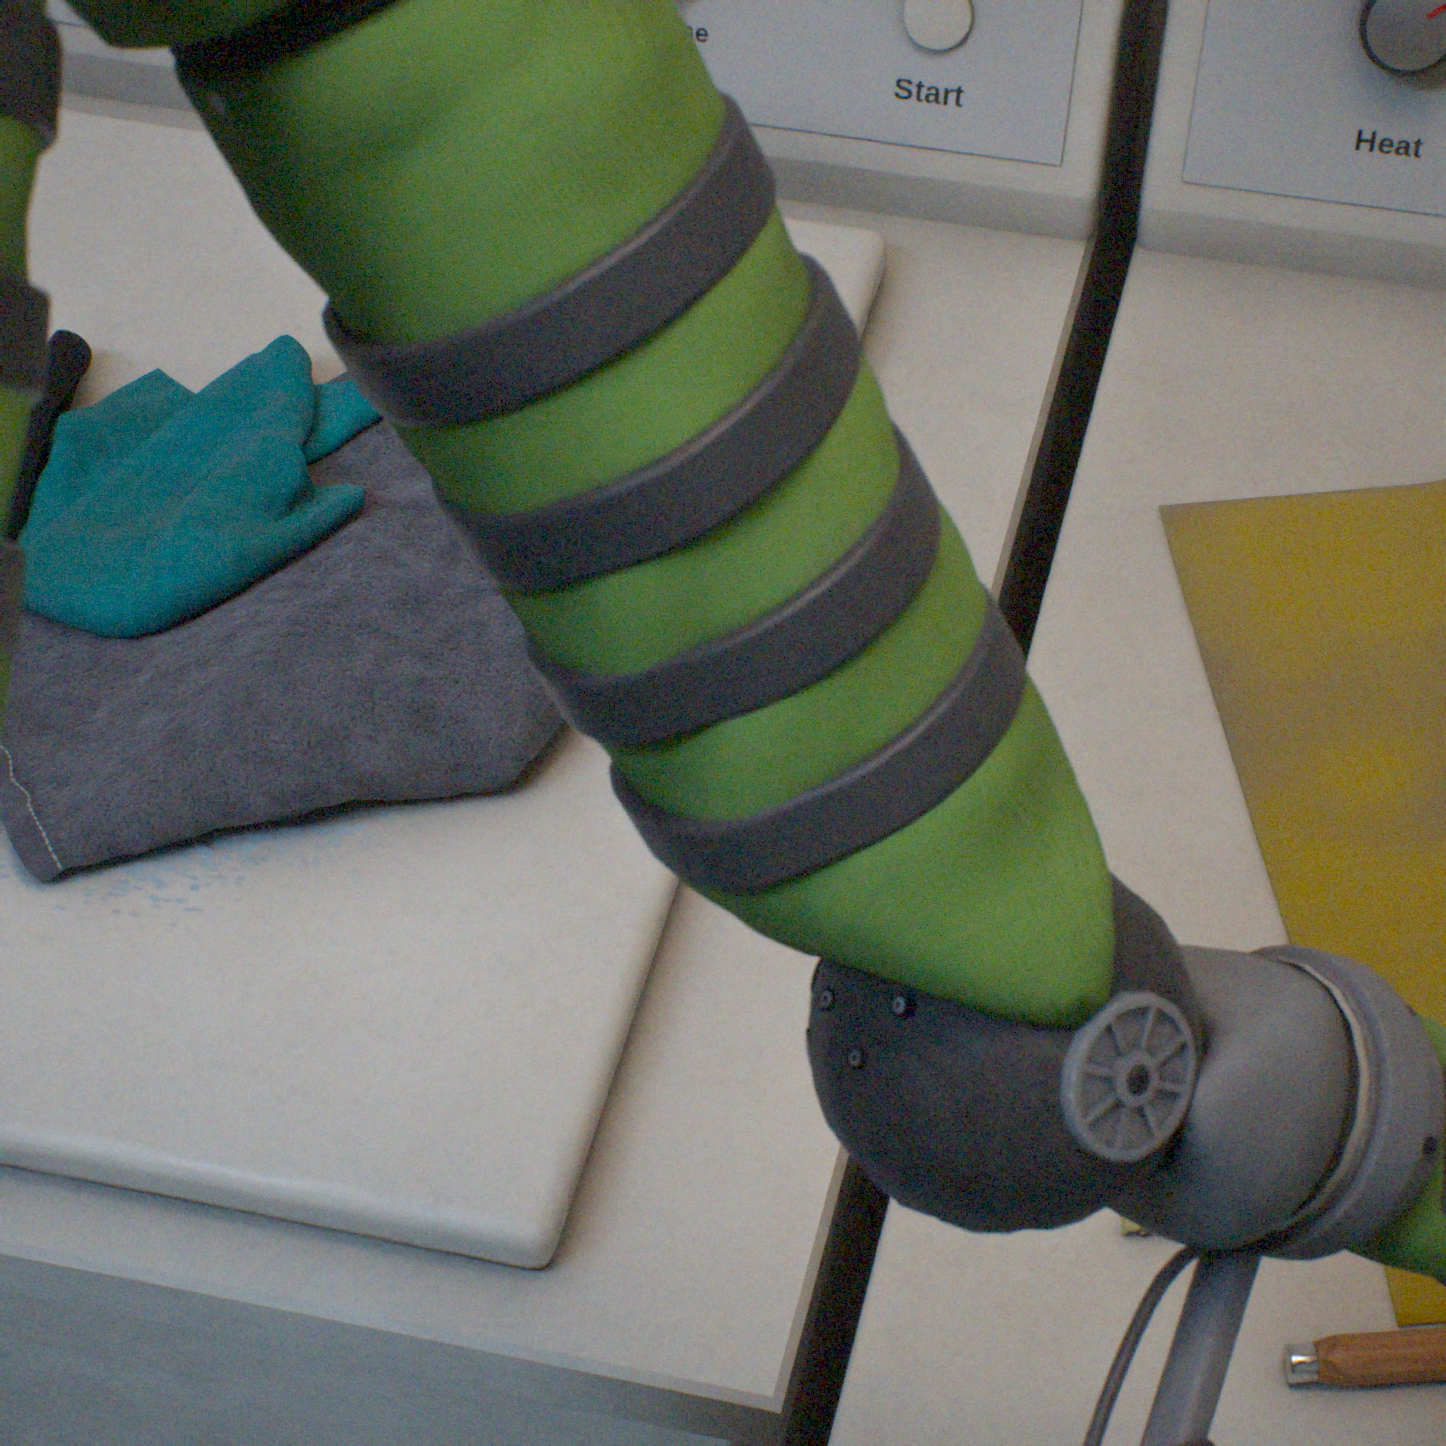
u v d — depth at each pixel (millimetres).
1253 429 1191
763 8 1248
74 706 1065
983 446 1187
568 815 1038
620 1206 963
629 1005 993
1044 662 1112
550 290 531
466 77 514
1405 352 1218
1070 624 1124
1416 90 1205
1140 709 1097
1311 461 1178
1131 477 1174
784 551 562
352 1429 989
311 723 1022
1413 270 1238
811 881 594
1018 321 1234
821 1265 958
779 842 587
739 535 557
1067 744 1086
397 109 515
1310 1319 934
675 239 535
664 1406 933
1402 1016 692
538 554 561
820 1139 978
